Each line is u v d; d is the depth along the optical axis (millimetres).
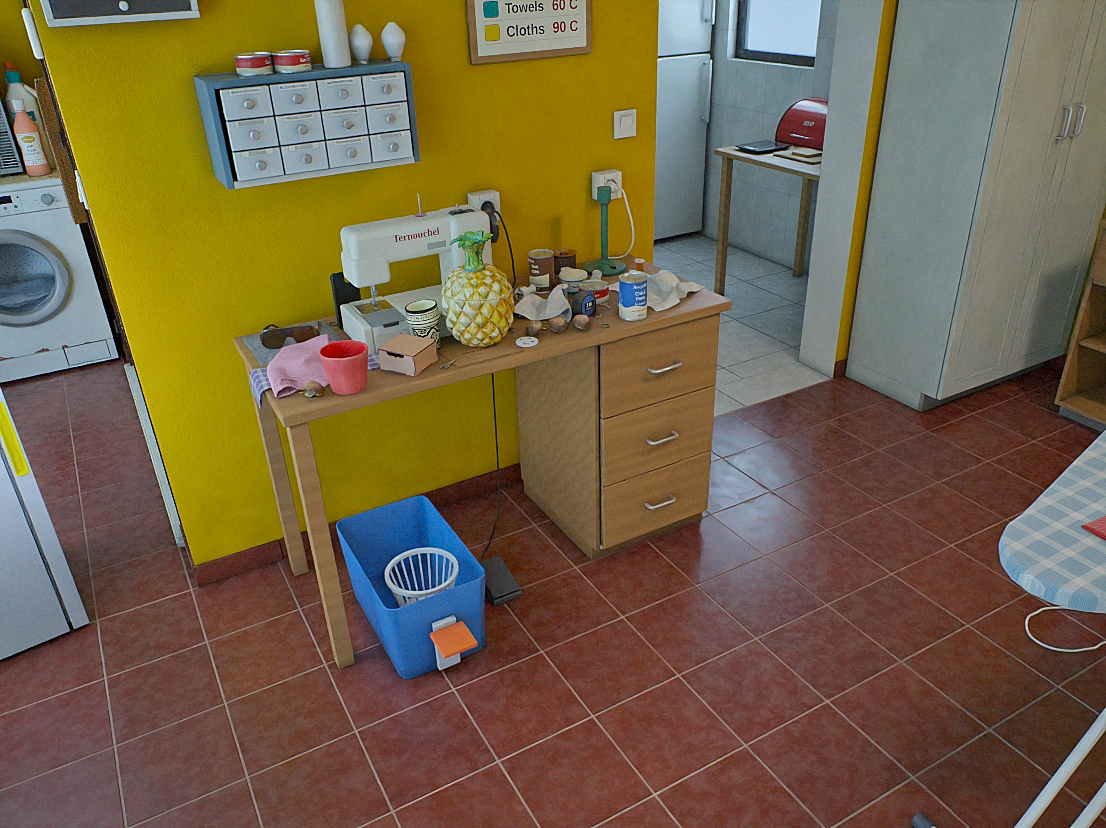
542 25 2364
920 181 3066
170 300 2188
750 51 4775
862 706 2068
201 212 2140
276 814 1862
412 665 2173
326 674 2221
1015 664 2170
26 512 2212
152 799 1906
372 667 2238
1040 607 2350
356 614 2421
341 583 2543
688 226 5360
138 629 2397
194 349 2268
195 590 2538
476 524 2782
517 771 1938
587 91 2526
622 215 2764
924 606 2369
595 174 2626
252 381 2045
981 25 2721
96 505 2958
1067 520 1232
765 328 4113
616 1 2457
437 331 2107
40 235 3675
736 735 2007
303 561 2571
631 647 2269
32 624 2306
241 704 2141
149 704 2152
